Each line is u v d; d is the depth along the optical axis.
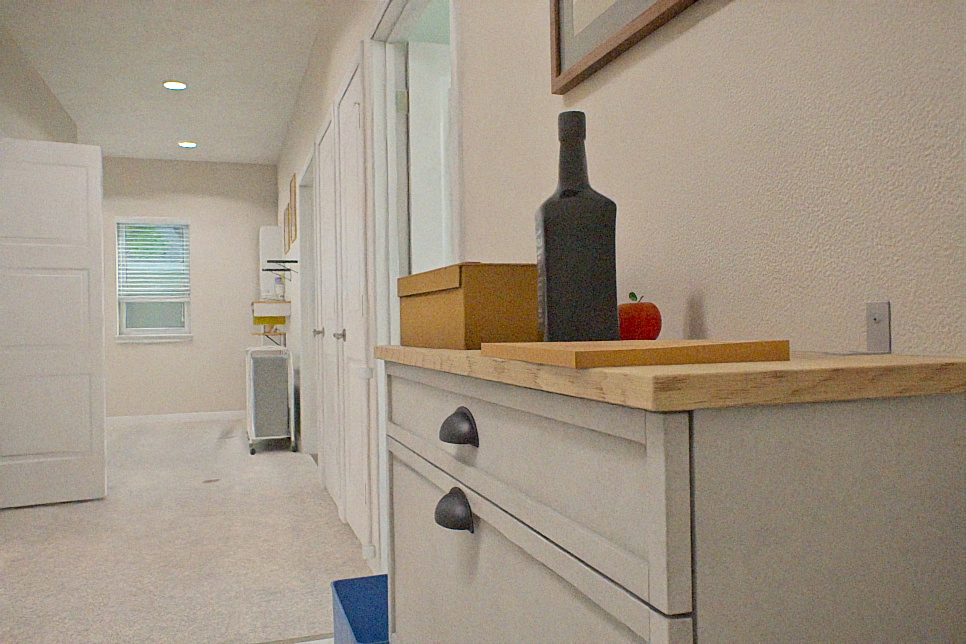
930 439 0.527
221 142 7.259
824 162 0.718
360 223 3.201
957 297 0.589
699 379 0.454
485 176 1.654
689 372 0.457
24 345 4.156
